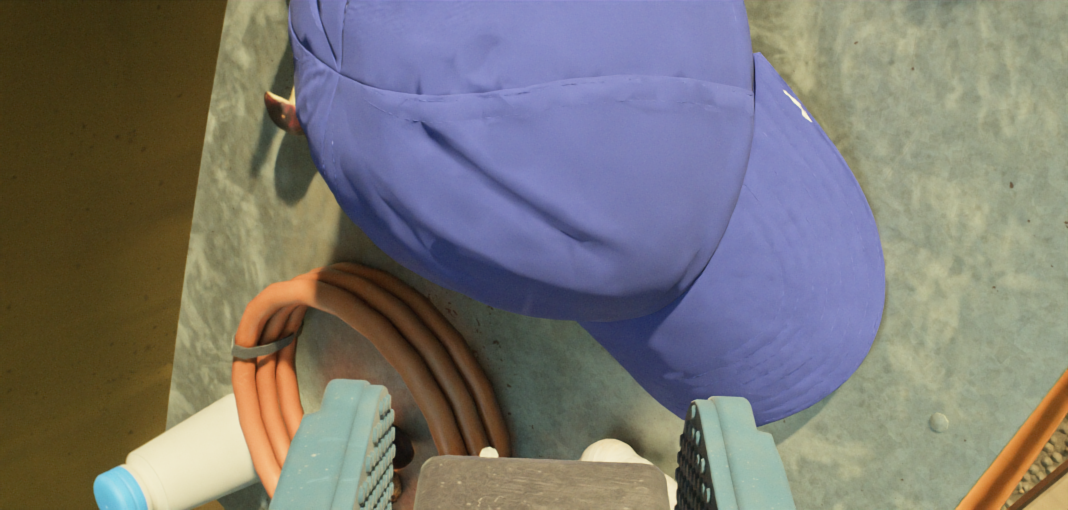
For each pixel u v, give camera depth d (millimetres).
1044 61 365
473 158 343
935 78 388
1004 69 373
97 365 1160
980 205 394
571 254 371
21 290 1004
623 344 458
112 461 1281
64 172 963
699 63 369
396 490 635
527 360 550
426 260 375
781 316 421
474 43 334
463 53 334
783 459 480
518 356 552
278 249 641
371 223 379
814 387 438
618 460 501
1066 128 368
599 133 351
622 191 363
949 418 428
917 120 397
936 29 382
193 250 697
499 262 367
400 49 338
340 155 363
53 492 1223
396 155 348
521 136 343
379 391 202
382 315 549
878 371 439
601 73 347
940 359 422
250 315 595
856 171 417
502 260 367
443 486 135
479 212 354
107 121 969
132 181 1040
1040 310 393
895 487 452
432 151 346
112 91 953
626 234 372
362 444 187
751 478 190
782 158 400
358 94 350
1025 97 372
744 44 387
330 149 366
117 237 1070
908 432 440
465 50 334
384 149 349
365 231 390
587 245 370
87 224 1025
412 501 644
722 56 377
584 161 352
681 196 378
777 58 421
